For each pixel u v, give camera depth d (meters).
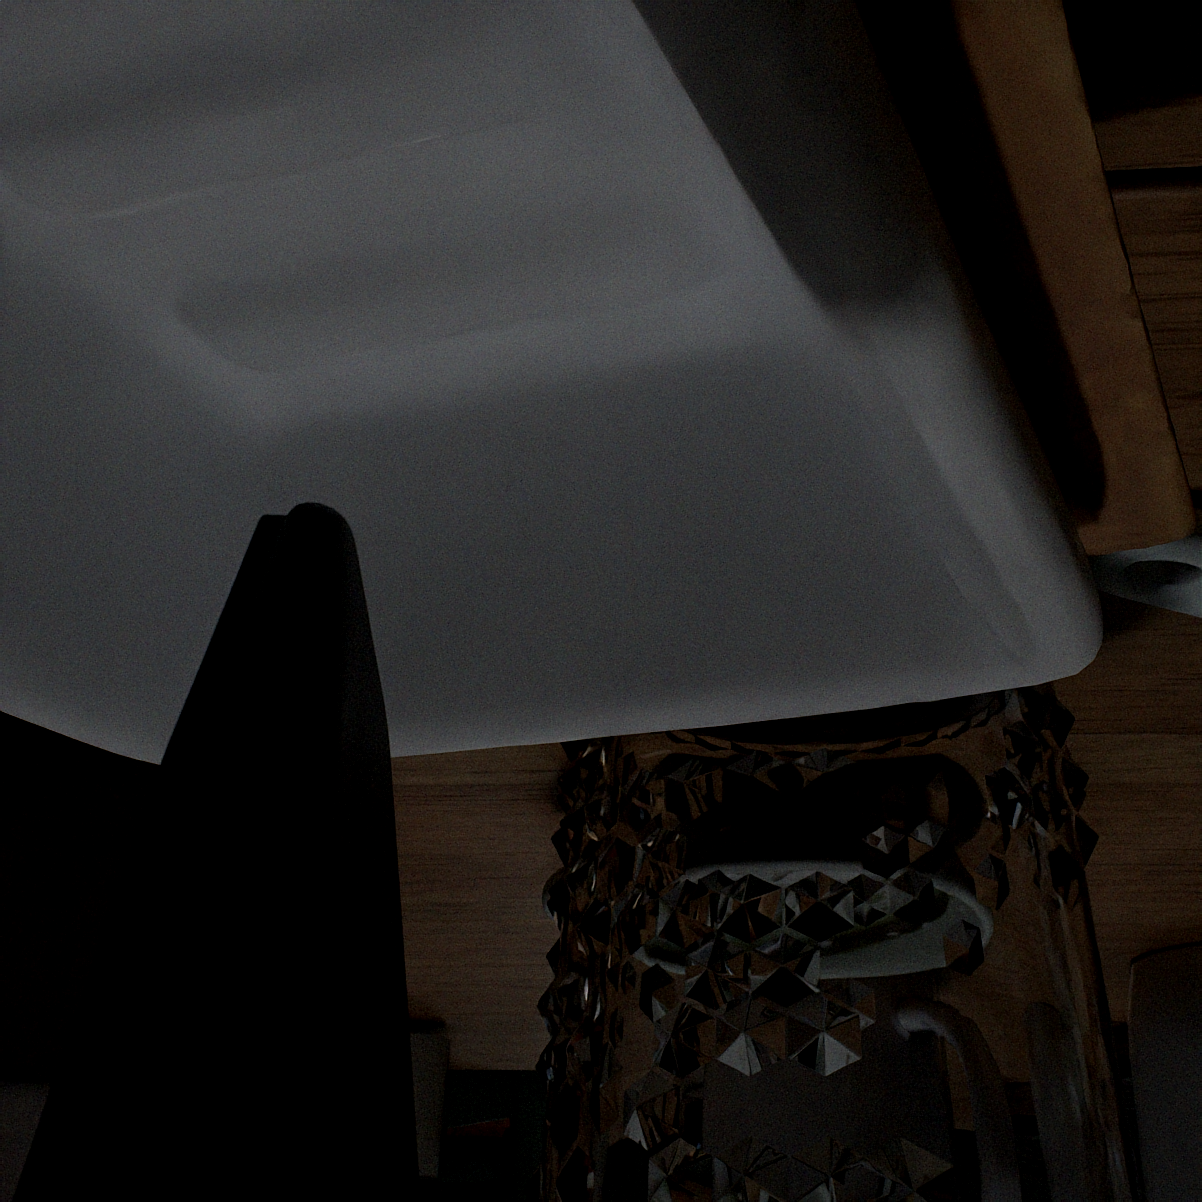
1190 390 0.199
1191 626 0.267
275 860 0.052
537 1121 1.041
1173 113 0.154
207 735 0.057
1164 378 0.197
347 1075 0.060
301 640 0.060
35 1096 0.175
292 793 0.055
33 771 0.185
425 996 0.611
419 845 0.406
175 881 0.052
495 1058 0.765
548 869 0.428
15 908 0.178
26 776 0.184
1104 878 0.425
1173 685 0.293
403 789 0.361
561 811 0.376
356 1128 0.061
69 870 0.184
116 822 0.190
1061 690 0.296
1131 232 0.170
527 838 0.399
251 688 0.058
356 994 0.061
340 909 0.054
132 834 0.192
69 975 0.180
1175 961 0.497
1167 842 0.391
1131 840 0.390
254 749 0.056
